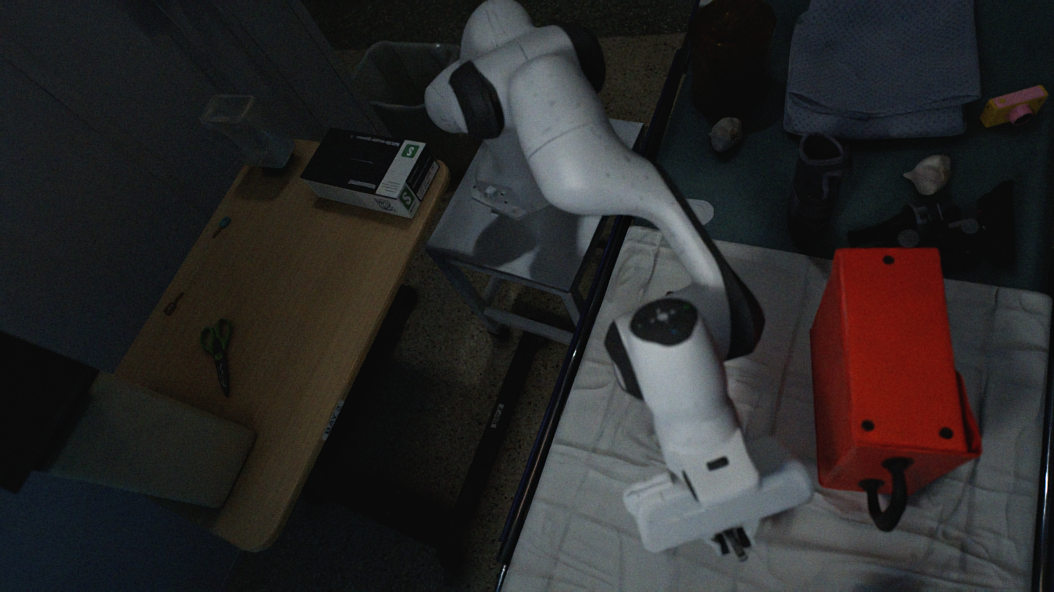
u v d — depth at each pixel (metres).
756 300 0.674
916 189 1.015
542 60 0.690
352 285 1.101
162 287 1.388
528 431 1.718
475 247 1.369
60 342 1.216
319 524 1.780
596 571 0.899
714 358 0.586
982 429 0.835
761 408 0.932
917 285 0.698
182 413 0.871
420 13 2.734
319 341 1.067
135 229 1.303
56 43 1.099
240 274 1.199
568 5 2.465
